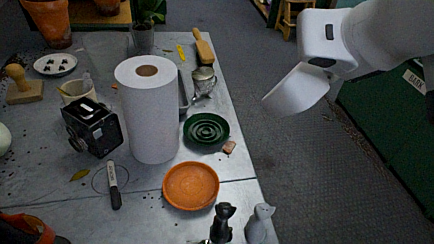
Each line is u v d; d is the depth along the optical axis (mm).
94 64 939
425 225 1601
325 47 307
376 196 1720
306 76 359
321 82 368
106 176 609
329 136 2097
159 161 644
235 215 571
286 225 1511
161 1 976
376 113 1966
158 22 3285
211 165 663
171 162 657
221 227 491
